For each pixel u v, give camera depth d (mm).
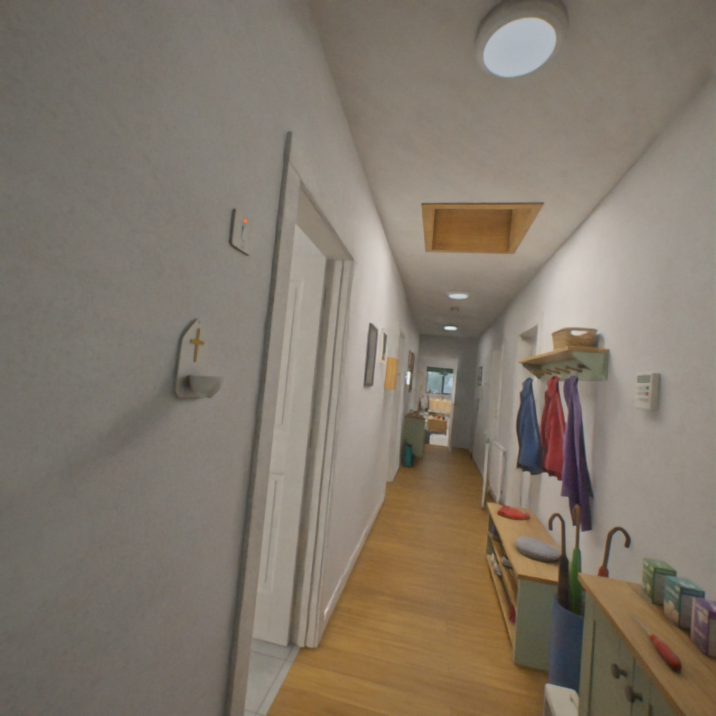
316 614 1916
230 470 968
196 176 746
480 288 4371
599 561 1834
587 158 1822
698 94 1377
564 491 2025
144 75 604
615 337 1868
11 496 463
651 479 1464
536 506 2962
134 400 640
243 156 905
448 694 1701
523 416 2977
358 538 2958
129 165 591
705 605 967
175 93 673
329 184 1548
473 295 4733
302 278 1998
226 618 1013
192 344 765
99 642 611
